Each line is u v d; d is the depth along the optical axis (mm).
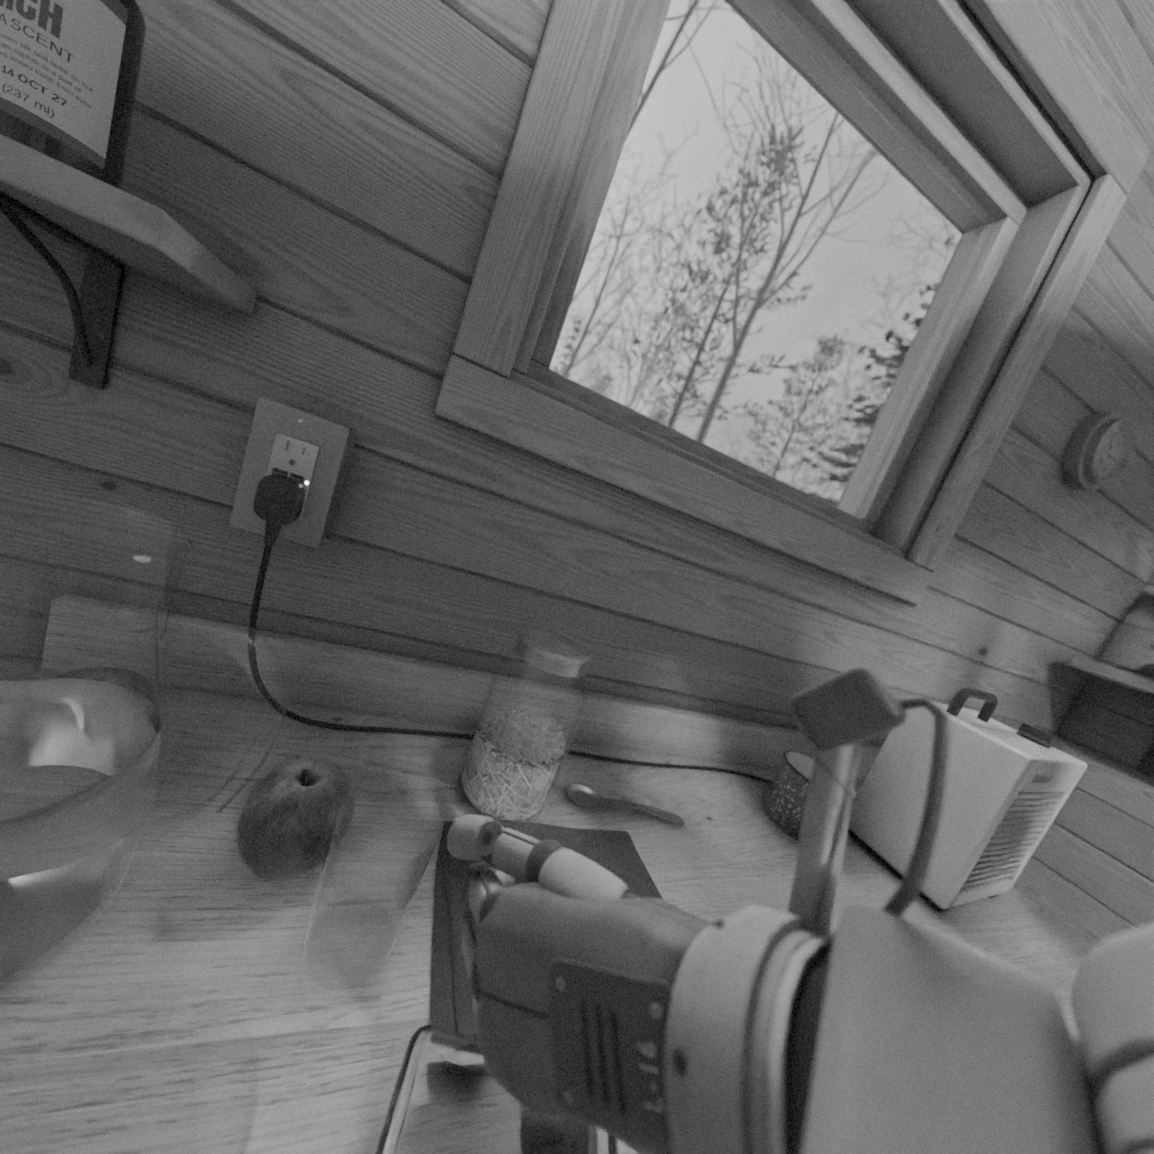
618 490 498
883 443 733
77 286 325
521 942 134
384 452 416
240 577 408
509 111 374
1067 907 879
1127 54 543
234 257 346
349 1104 194
